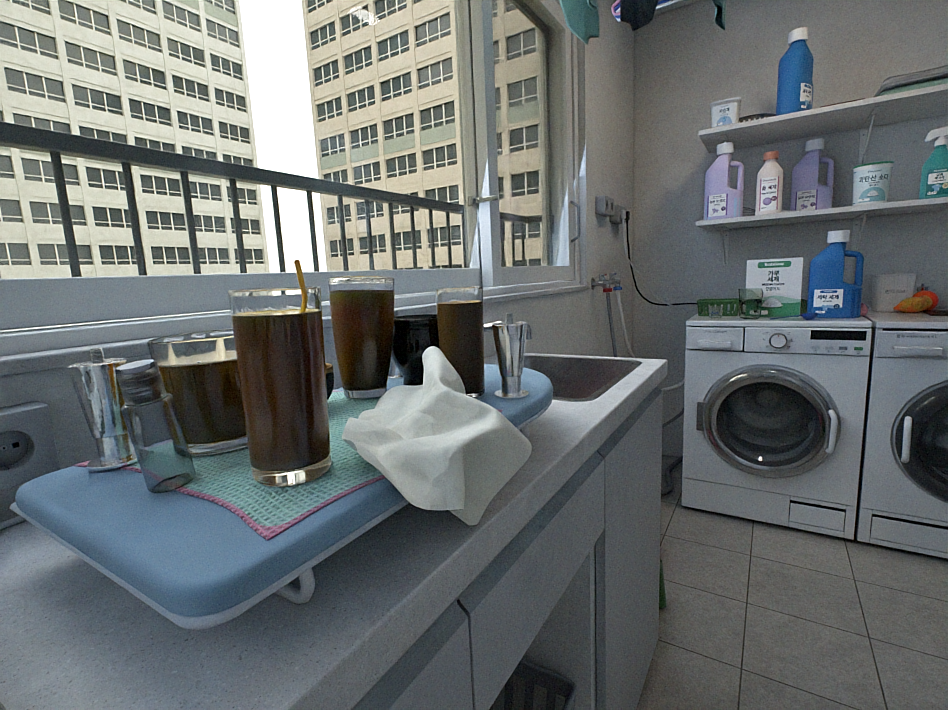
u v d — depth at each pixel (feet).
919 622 4.628
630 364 3.877
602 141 7.023
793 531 6.292
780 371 5.976
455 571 1.300
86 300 2.057
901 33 6.465
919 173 6.587
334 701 0.944
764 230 7.654
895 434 5.520
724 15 4.074
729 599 5.080
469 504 1.435
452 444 1.287
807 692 3.942
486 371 2.533
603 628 2.769
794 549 5.899
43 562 1.366
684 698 3.945
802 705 3.829
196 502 1.144
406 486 1.206
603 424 2.423
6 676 0.958
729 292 8.058
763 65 7.325
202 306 2.478
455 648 1.380
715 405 6.405
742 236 7.829
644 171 8.473
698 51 7.751
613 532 2.810
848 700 3.852
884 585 5.172
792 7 7.033
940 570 5.369
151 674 0.944
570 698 2.671
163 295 2.317
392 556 1.305
